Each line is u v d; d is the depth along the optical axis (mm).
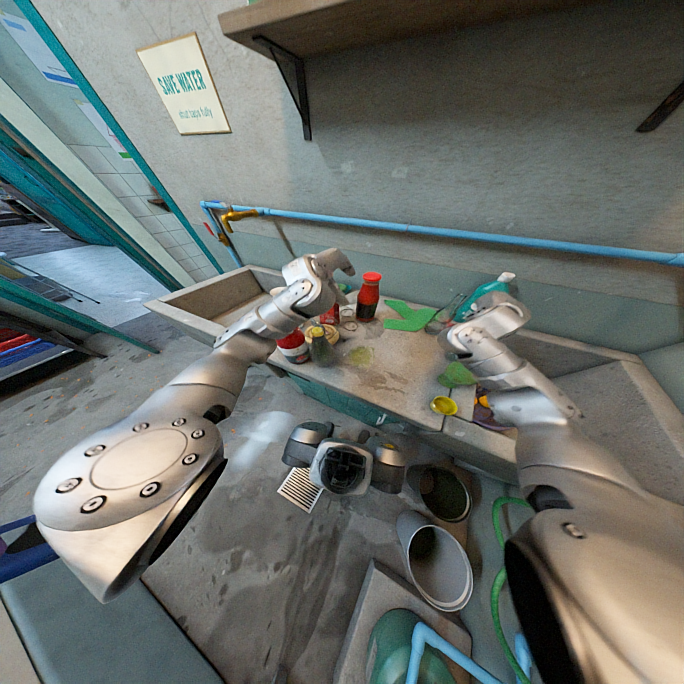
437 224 501
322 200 577
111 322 1718
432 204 469
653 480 375
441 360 527
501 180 387
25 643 438
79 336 1527
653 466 385
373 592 605
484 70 297
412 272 651
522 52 274
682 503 333
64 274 2437
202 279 2112
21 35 878
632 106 273
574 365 630
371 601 592
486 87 308
